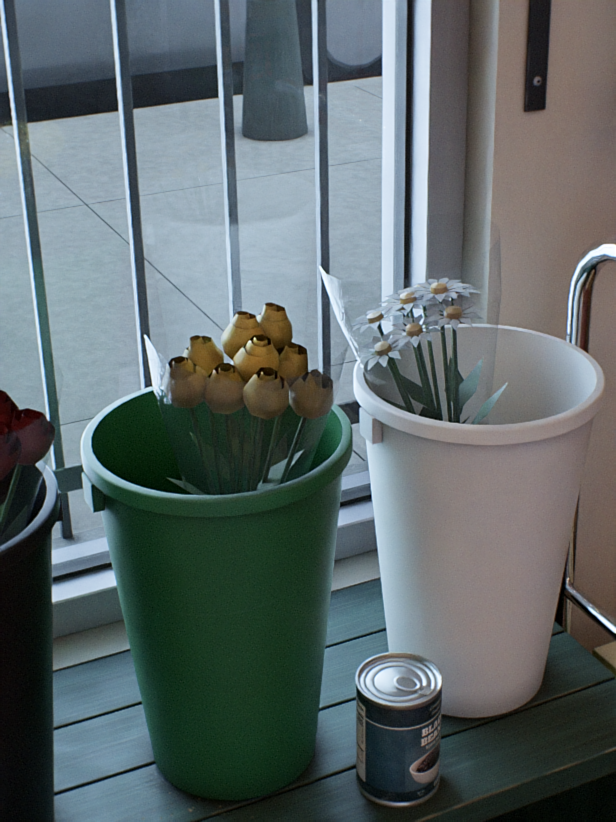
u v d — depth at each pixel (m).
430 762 1.197
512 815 1.583
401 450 1.179
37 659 1.064
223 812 1.208
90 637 1.439
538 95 1.362
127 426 1.195
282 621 1.121
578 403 1.266
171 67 5.887
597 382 1.202
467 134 1.408
